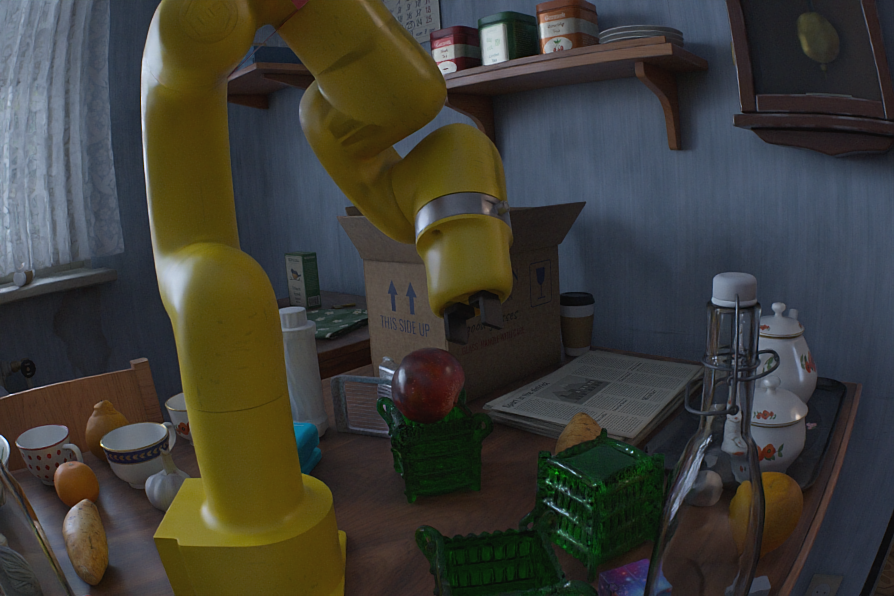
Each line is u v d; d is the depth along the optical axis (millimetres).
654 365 879
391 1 1324
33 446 623
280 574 400
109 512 553
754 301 252
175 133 465
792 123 658
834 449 556
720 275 261
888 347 700
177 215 478
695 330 965
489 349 877
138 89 1746
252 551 391
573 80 998
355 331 1187
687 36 869
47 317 1597
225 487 404
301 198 1733
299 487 441
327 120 450
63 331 1641
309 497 457
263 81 1551
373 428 783
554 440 706
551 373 887
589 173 1061
